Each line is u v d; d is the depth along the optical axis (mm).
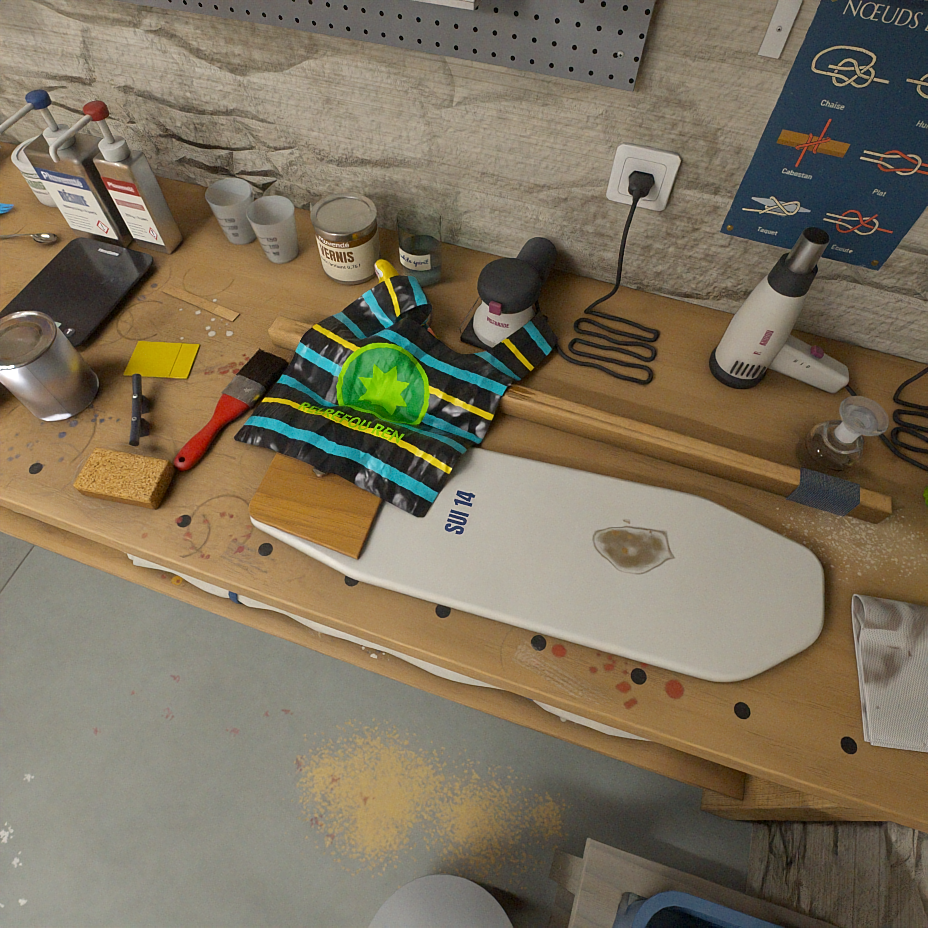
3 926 1258
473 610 710
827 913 1019
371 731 1480
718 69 707
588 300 996
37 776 1411
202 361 918
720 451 801
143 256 1010
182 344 931
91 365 911
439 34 756
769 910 882
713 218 866
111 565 1431
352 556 731
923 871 840
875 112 685
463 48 761
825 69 667
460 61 799
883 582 752
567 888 1110
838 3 614
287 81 905
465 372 857
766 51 670
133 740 1458
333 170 1016
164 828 1364
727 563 740
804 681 689
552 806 1401
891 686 682
